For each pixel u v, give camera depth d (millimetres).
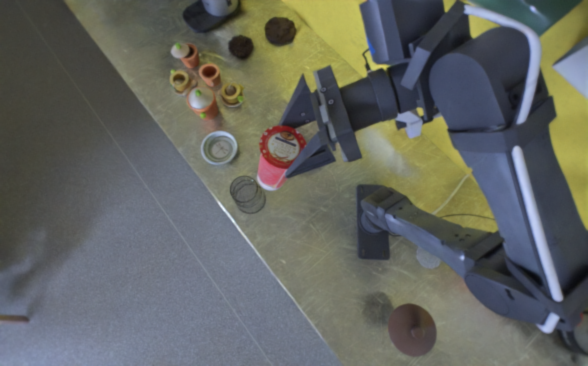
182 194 1640
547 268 222
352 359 597
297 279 645
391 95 290
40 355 1410
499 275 305
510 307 301
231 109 773
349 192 702
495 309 329
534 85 205
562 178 234
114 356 1405
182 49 761
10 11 2050
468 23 253
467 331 610
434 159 724
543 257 220
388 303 628
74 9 880
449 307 624
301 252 662
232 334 1427
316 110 304
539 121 216
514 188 234
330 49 826
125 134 1755
